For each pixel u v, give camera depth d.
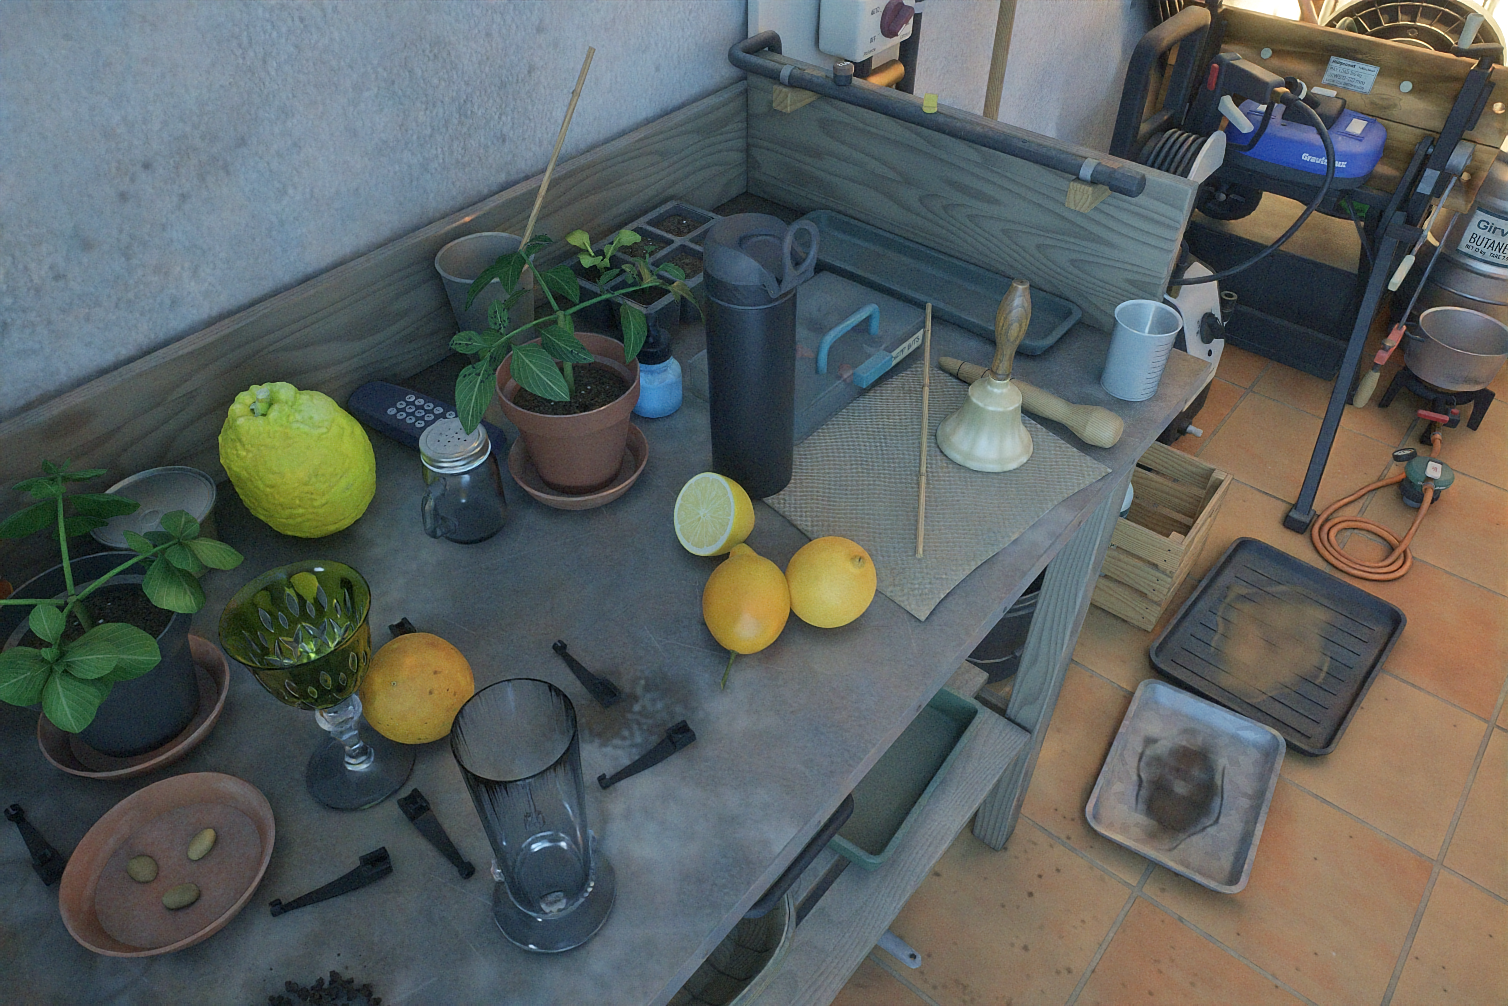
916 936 1.478
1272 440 2.278
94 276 0.765
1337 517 2.084
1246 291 2.455
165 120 0.755
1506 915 1.503
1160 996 1.419
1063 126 2.007
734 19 1.173
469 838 0.644
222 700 0.694
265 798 0.641
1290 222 2.446
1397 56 1.880
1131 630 1.887
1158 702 1.765
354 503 0.807
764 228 0.745
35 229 0.721
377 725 0.657
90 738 0.655
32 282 0.736
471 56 0.929
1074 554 1.160
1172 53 2.122
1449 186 1.858
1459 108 1.806
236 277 0.850
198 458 0.852
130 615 0.669
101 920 0.602
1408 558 2.001
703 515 0.801
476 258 0.965
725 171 1.215
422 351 0.984
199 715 0.705
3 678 0.556
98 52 0.702
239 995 0.575
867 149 1.116
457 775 0.676
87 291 0.766
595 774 0.677
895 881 1.213
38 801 0.662
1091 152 0.968
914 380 0.984
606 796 0.665
